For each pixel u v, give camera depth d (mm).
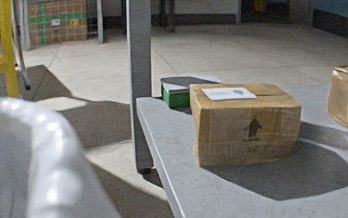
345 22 2644
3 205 219
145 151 650
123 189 626
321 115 500
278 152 373
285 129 355
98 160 726
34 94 1147
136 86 593
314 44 2213
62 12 2094
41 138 149
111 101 1078
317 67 1562
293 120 351
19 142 177
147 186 637
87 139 822
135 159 653
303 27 3160
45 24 2089
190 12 2862
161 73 1395
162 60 1616
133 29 552
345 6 2592
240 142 355
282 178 337
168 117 491
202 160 357
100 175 670
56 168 113
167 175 347
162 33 2432
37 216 91
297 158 376
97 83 1264
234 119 339
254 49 1918
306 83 1294
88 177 119
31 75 1391
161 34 2386
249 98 366
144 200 595
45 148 139
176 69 1457
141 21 550
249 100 359
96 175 669
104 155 748
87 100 1087
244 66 1525
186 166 364
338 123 470
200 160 357
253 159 366
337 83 461
